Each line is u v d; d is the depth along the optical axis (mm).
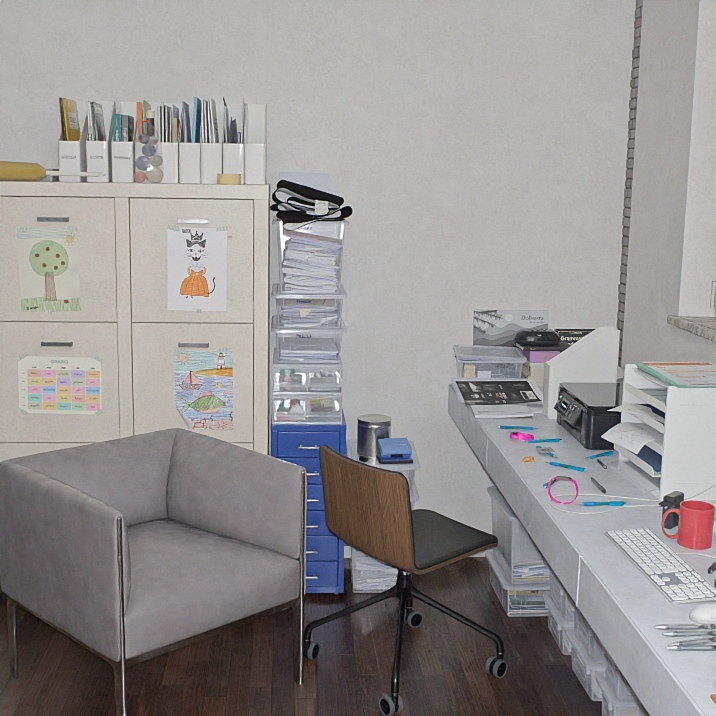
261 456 3327
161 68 4047
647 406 3052
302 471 3209
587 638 3585
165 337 3752
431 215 4221
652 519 2666
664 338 3760
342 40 4075
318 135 4134
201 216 3685
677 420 2779
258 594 3138
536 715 3167
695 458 2805
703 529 2441
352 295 4256
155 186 3646
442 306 4290
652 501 2815
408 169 4182
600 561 2368
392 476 3074
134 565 3033
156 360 3764
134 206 3662
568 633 3460
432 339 4312
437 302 4286
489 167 4202
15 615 3277
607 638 2191
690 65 3522
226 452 3405
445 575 4269
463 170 4197
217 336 3764
